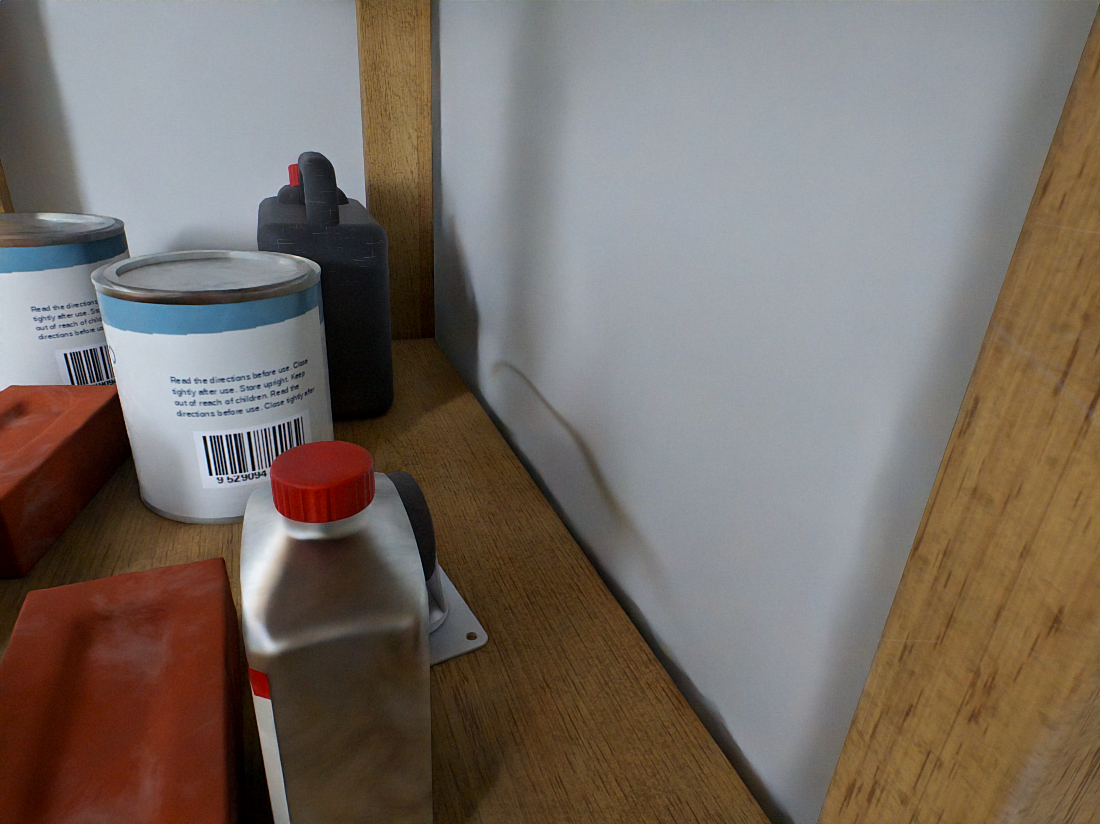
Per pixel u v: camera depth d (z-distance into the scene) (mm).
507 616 467
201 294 480
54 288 629
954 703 135
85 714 310
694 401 398
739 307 350
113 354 507
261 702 230
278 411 534
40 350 641
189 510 540
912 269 251
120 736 301
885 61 253
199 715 302
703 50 357
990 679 127
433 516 575
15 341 630
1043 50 202
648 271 433
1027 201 210
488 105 711
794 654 336
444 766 358
